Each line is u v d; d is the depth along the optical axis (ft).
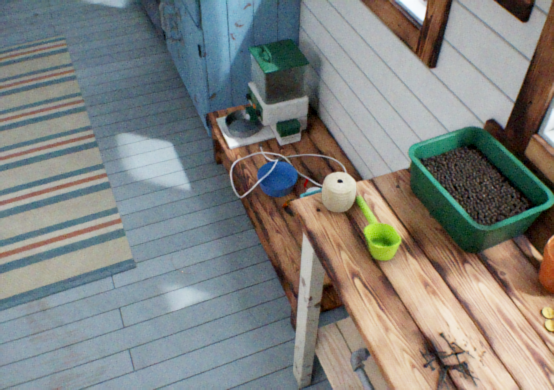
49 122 9.086
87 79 9.936
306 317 5.046
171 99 9.593
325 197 4.051
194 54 7.927
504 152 4.089
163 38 10.696
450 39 4.737
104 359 6.305
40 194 7.995
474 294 3.666
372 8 5.693
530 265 3.835
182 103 9.525
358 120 6.831
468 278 3.753
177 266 7.200
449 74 4.881
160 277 7.079
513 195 3.975
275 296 6.917
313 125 7.827
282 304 6.841
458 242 3.899
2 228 7.551
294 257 6.238
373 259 3.843
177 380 6.155
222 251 7.378
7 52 10.478
